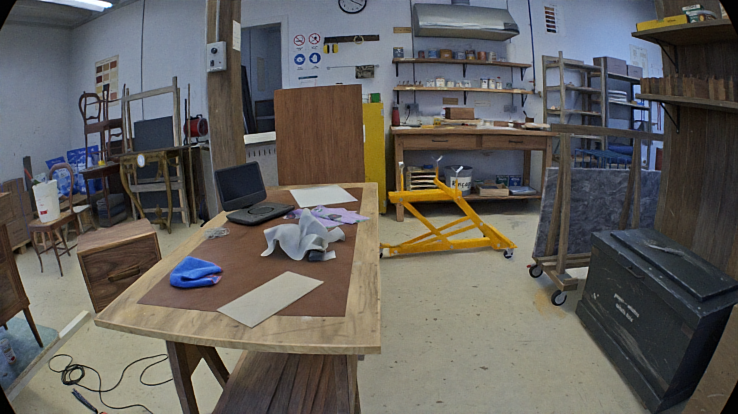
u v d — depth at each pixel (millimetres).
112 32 3511
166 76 3703
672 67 1244
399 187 3347
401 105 3769
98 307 1692
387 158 3929
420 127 3351
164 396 1211
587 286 1595
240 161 1725
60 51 3346
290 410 921
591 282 1557
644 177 1843
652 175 1834
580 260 1912
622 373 1185
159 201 3557
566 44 3476
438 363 1490
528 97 3684
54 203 2226
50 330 1380
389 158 3928
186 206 3409
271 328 624
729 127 901
